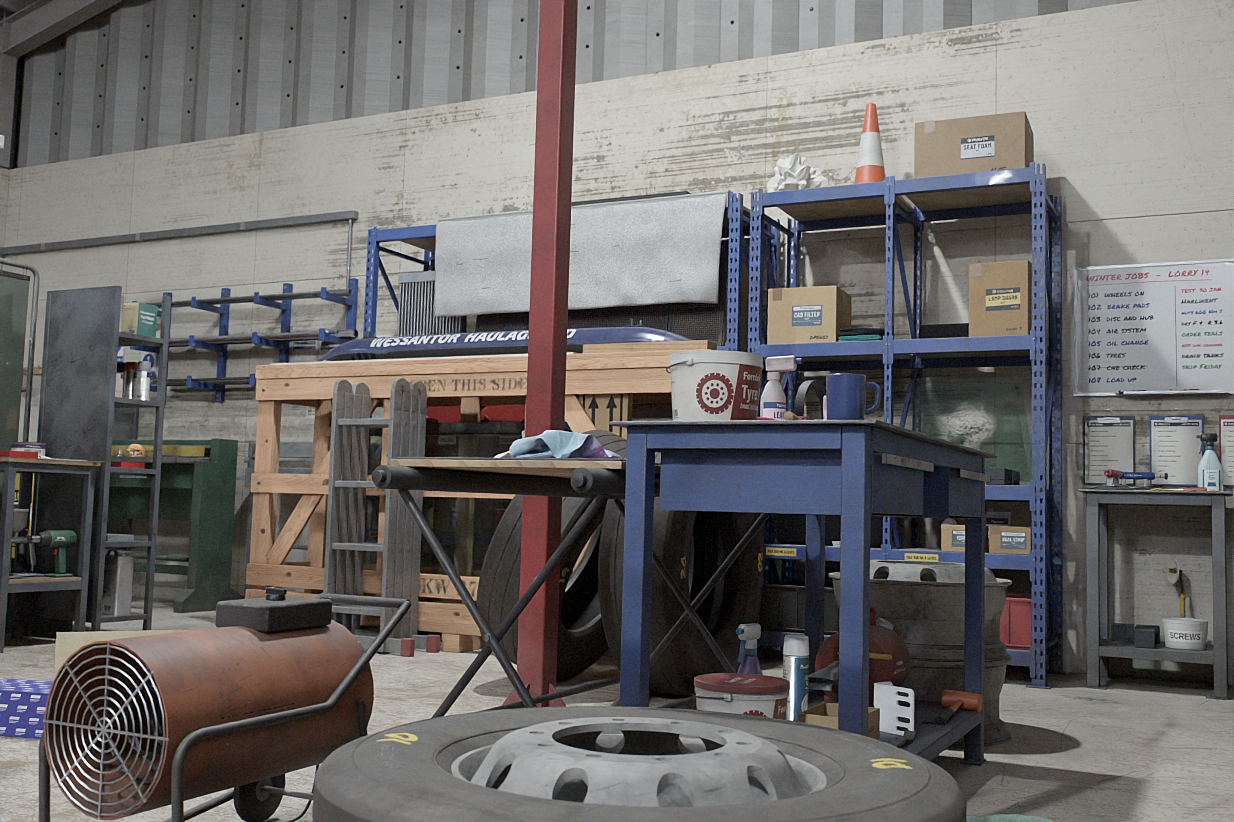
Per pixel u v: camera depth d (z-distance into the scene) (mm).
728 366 2696
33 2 9560
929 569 3909
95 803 2143
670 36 7119
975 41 6232
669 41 7126
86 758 2268
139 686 2117
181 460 7538
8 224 9518
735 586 4961
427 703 4344
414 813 1586
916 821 1633
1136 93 5860
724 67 6857
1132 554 5692
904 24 6529
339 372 6309
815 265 6517
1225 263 5609
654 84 7049
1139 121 5843
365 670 2569
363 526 6116
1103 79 5934
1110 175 5881
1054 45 6053
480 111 7585
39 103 9588
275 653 2381
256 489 6498
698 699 2781
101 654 2262
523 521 4060
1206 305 5630
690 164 6900
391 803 1626
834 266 6468
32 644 5704
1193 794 3229
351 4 8280
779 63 6708
